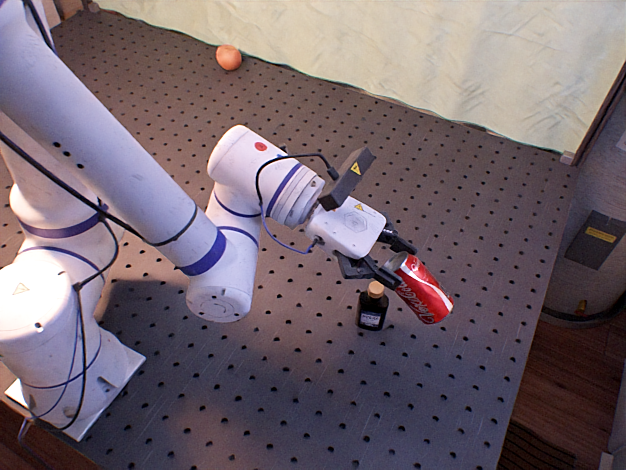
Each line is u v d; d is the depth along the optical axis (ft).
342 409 3.335
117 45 6.145
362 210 2.693
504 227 4.378
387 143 5.064
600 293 6.562
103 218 3.007
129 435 3.204
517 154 4.992
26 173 2.626
